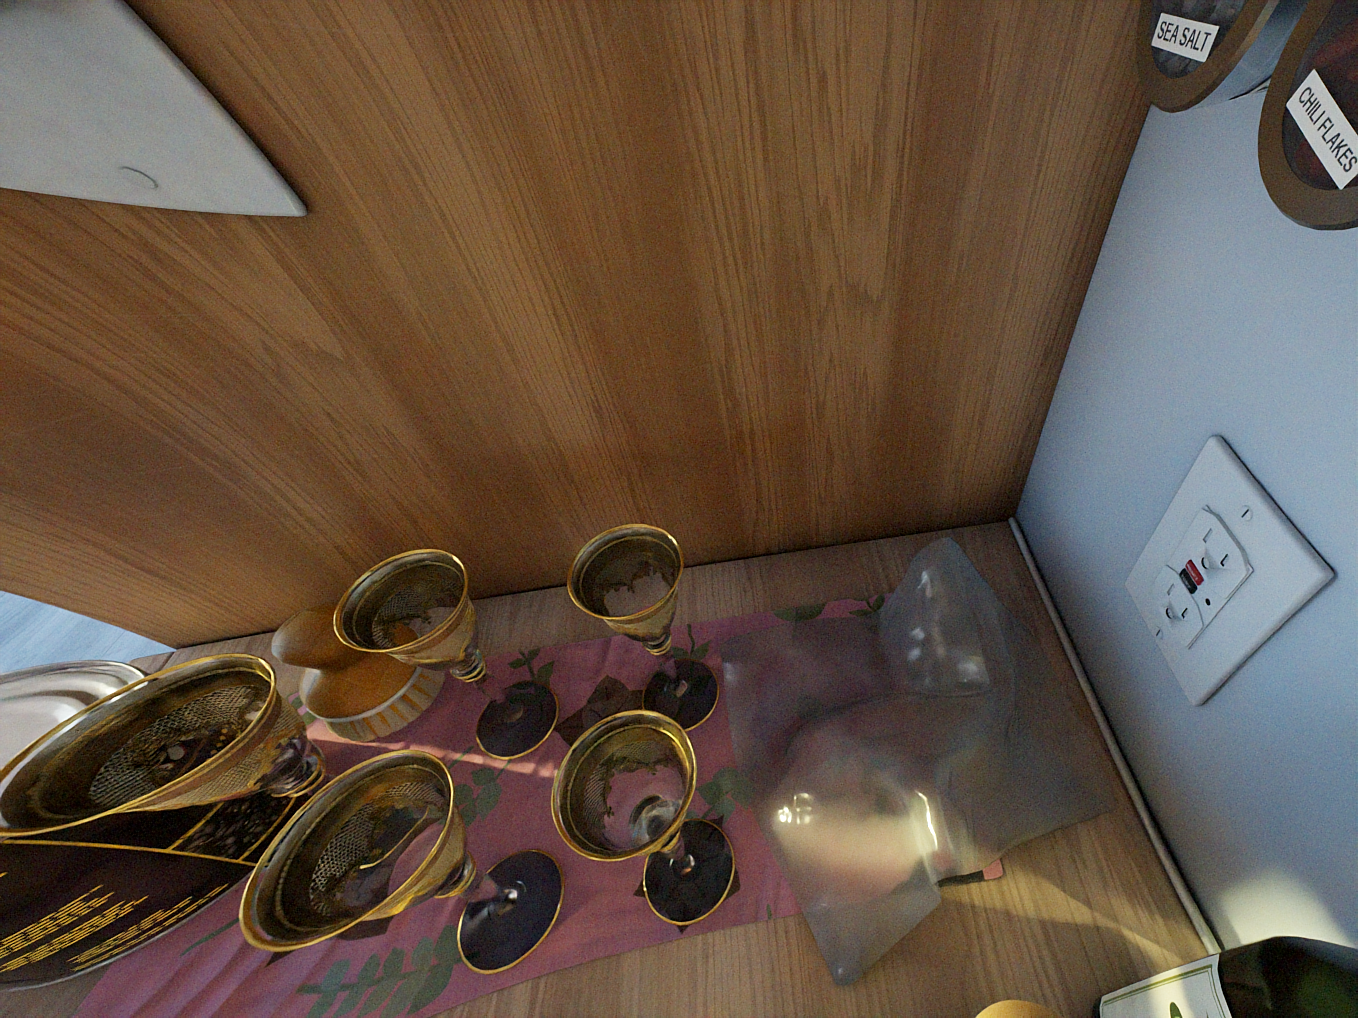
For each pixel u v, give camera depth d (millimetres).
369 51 261
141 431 369
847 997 354
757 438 430
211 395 356
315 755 361
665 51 269
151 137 275
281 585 469
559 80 271
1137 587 364
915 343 392
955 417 443
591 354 365
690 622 490
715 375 387
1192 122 290
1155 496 346
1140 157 324
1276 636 280
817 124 296
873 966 361
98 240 305
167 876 375
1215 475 291
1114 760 417
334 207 296
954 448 466
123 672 363
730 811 408
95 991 393
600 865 393
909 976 358
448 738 444
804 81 283
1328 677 261
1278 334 257
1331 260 236
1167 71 236
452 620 333
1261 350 266
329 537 441
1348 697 255
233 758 304
